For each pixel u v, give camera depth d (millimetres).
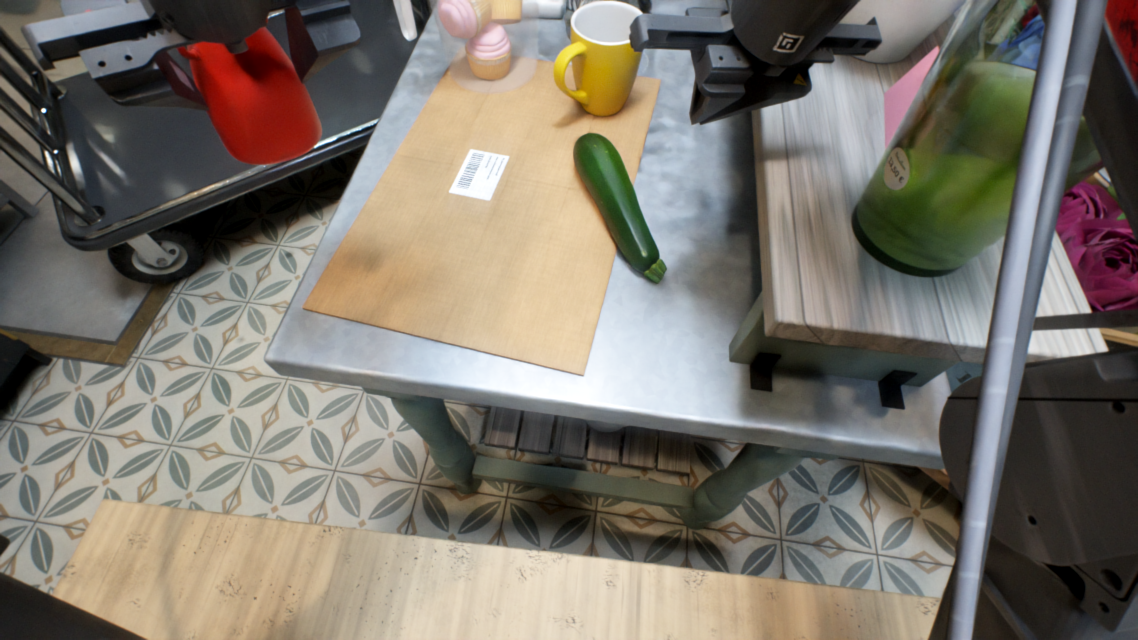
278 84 358
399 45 1516
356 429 1228
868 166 411
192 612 416
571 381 489
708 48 308
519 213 589
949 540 1110
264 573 430
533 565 434
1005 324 124
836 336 344
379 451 1202
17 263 1469
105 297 1413
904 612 418
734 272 555
